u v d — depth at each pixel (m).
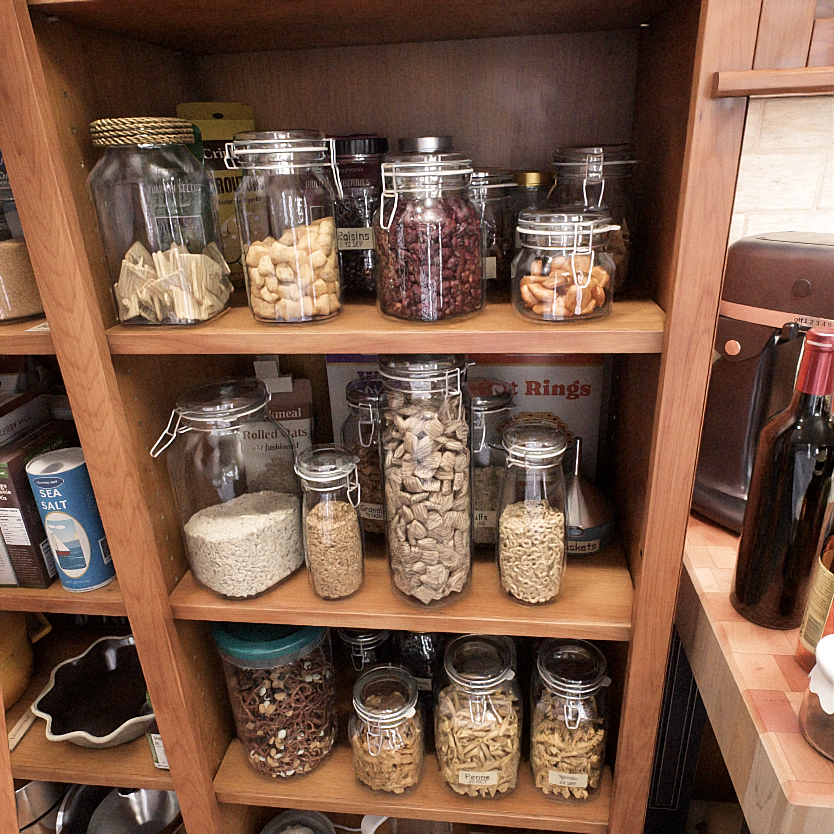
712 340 0.565
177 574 0.828
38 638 1.100
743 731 0.570
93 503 0.793
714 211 0.524
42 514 0.777
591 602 0.762
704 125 0.500
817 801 0.478
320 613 0.766
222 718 0.968
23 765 0.953
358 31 0.724
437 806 0.885
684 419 0.596
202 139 0.773
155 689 0.817
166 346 0.651
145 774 0.931
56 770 0.943
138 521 0.715
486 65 0.821
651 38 0.726
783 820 0.491
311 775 0.936
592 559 0.840
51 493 0.759
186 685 0.826
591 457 0.939
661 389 0.592
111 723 1.009
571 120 0.834
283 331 0.637
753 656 0.609
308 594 0.796
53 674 1.048
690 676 1.015
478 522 0.847
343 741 0.988
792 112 0.808
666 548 0.653
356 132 0.870
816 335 0.547
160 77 0.776
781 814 0.493
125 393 0.709
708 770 1.263
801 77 0.467
